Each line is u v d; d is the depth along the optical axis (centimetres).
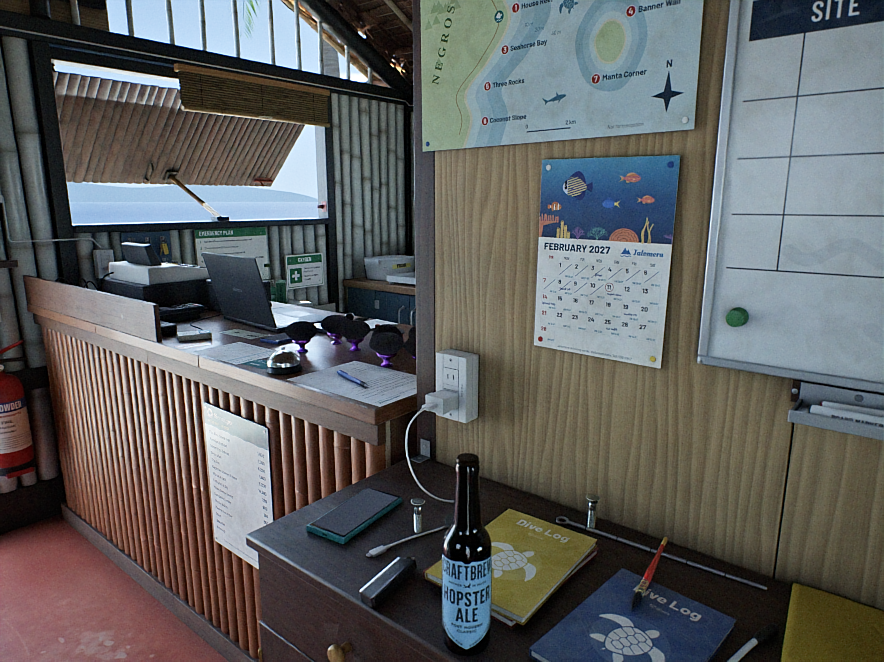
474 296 106.2
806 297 72.7
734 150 75.1
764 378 78.3
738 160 75.0
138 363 189.3
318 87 339.9
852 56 66.1
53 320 228.3
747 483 81.8
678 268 83.0
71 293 208.9
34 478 256.8
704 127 77.9
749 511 82.3
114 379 204.1
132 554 218.6
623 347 89.4
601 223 88.4
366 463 125.6
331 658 79.5
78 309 207.2
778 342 75.5
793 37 69.3
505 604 72.7
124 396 199.3
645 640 68.2
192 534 184.1
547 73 90.0
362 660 79.7
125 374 196.5
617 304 88.9
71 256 255.3
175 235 289.3
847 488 74.3
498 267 101.9
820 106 68.7
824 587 77.9
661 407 87.8
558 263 94.0
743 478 82.1
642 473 91.4
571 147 90.0
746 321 77.1
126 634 191.8
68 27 243.1
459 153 103.2
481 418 109.7
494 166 99.1
